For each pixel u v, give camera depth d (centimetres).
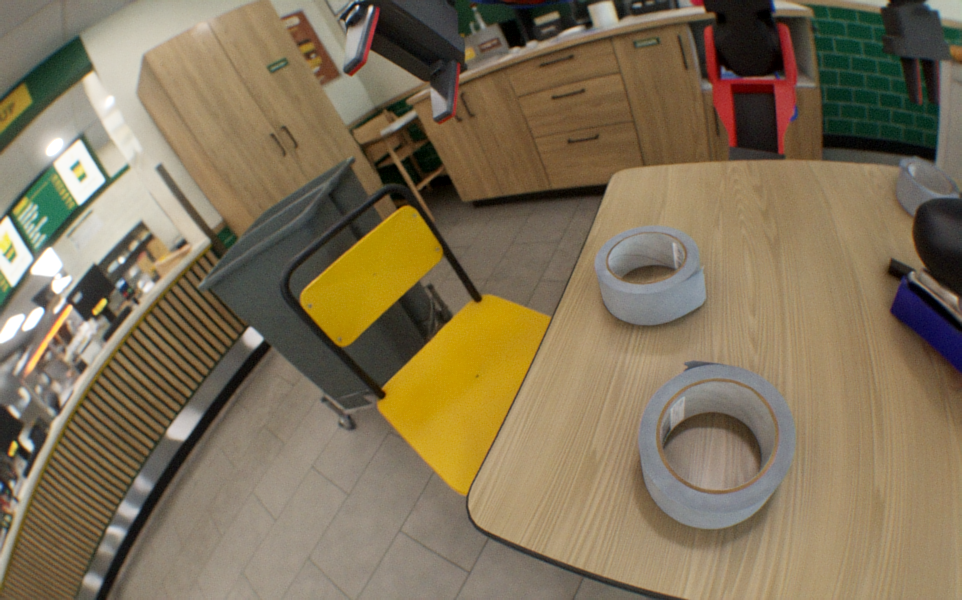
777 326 26.5
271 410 189.0
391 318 119.3
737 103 49.8
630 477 24.7
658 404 23.4
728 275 33.2
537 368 36.5
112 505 140.9
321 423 162.3
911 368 15.7
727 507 16.4
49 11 47.7
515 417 33.5
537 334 80.5
